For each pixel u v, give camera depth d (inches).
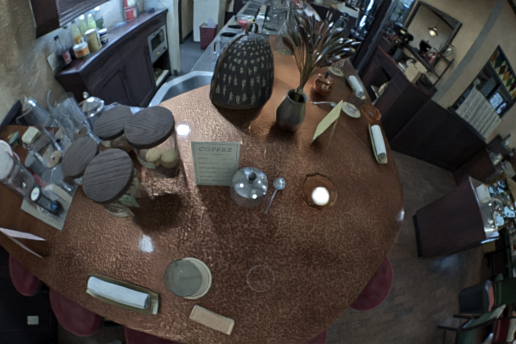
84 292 10.87
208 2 84.89
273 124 23.54
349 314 47.51
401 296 51.29
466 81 41.54
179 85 38.42
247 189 15.44
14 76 14.67
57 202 13.66
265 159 20.78
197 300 13.19
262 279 14.91
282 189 19.36
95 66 34.82
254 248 16.13
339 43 12.64
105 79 41.11
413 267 57.58
